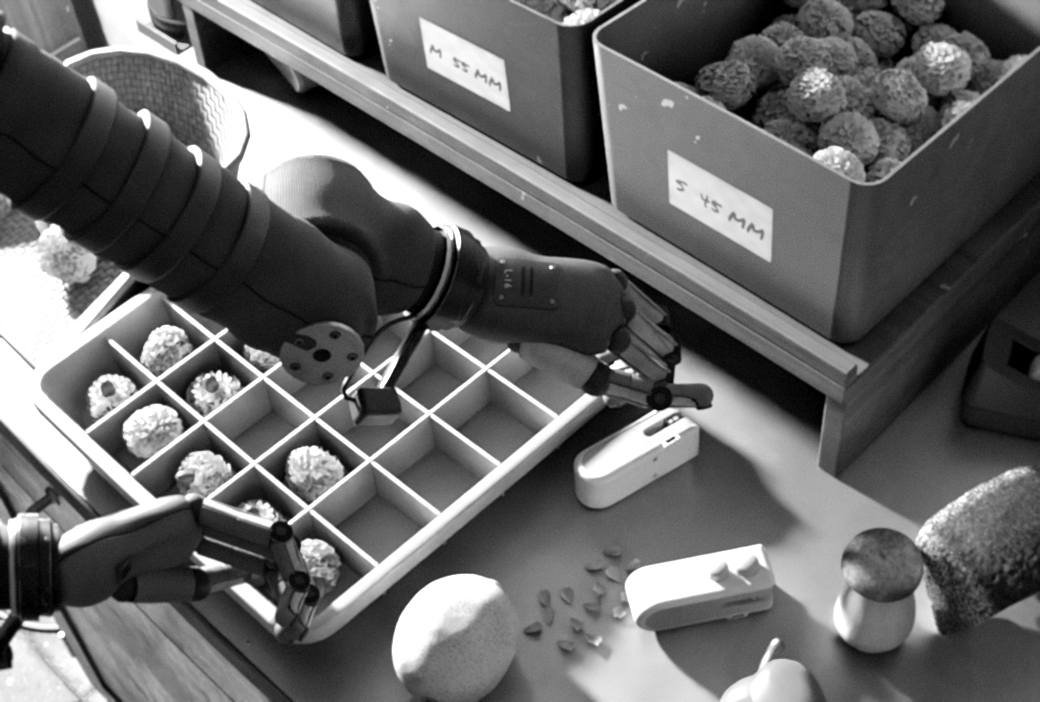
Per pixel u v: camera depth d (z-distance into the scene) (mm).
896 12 1142
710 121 991
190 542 940
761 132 959
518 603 1041
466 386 1122
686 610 1002
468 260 918
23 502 1403
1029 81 1022
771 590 1020
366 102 1262
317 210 863
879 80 1053
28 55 711
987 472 1087
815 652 998
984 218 1101
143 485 1097
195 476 1081
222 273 785
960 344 1153
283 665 1017
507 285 938
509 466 1063
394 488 1075
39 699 1942
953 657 985
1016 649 985
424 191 1330
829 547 1054
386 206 904
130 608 1295
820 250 988
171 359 1199
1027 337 1099
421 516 1069
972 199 1059
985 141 1018
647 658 1004
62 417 1119
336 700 997
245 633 1036
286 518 1098
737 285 1086
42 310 1259
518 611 1036
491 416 1151
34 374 1151
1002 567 926
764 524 1071
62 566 876
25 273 1292
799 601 1026
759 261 1047
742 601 1013
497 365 1138
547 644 1017
